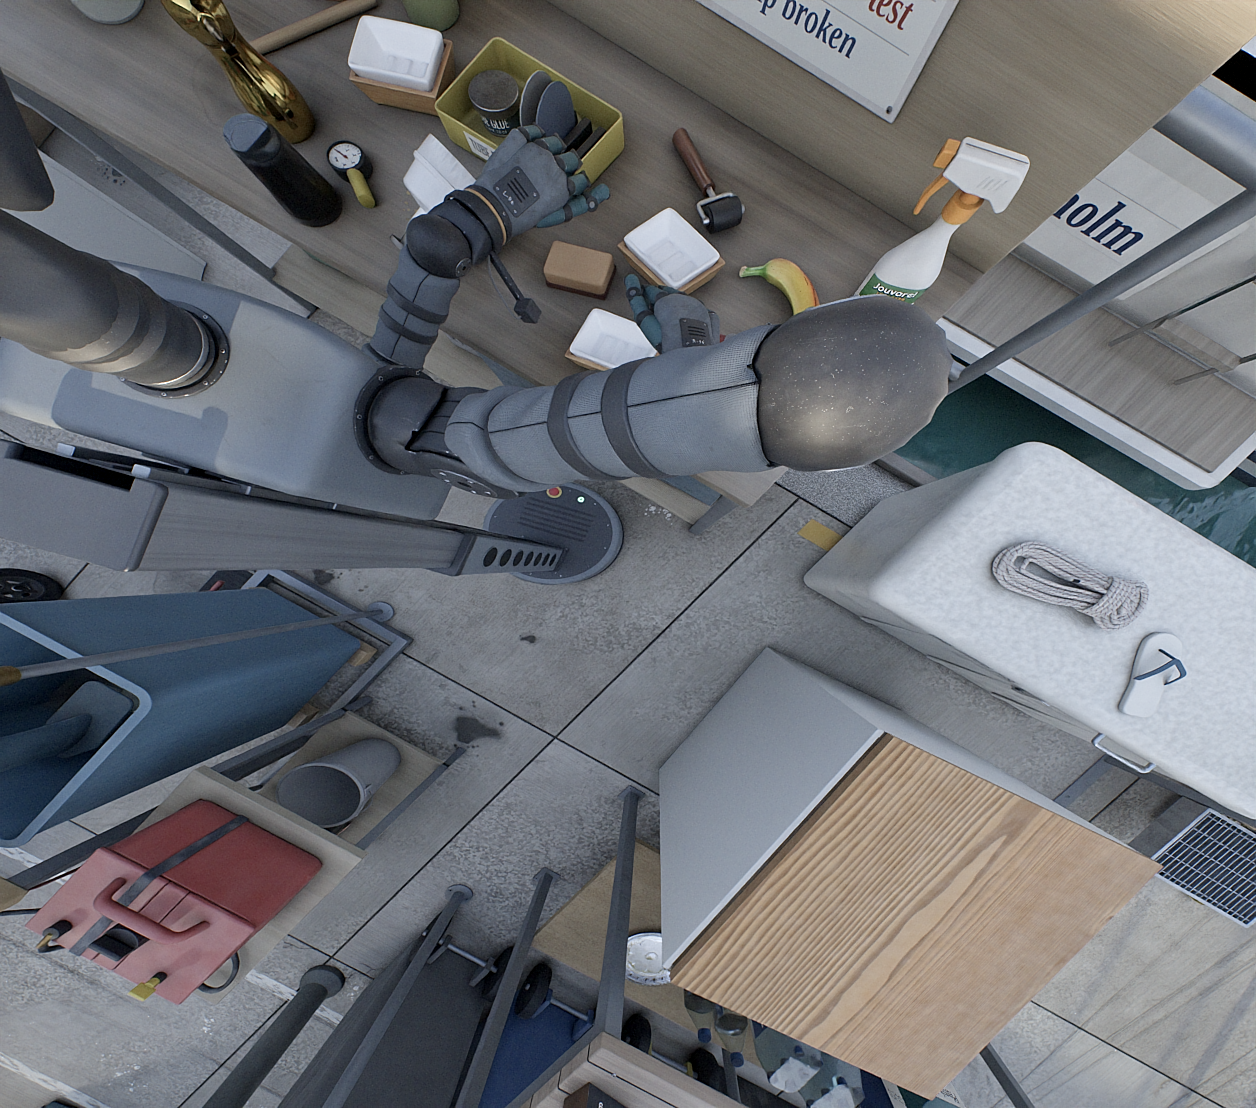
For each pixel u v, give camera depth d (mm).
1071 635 889
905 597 887
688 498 1314
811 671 1339
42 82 583
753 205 592
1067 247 1346
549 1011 1554
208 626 1082
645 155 588
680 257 575
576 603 1501
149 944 786
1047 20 374
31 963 1613
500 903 1588
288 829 959
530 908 1420
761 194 591
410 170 494
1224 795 922
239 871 857
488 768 1548
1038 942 755
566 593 1498
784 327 148
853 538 1337
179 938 744
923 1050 772
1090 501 868
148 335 222
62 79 583
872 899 751
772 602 1498
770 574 1491
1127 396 1535
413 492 375
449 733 1539
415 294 451
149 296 222
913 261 494
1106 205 1205
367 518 421
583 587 1497
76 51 580
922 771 733
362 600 1503
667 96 582
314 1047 1636
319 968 1596
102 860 773
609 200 592
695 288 592
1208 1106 1642
